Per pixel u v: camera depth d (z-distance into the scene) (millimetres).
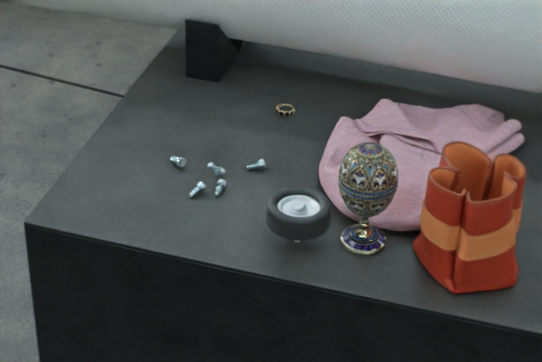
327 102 1498
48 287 1345
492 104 1503
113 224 1305
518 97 1517
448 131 1433
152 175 1375
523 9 1384
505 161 1231
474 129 1444
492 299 1221
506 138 1417
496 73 1423
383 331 1239
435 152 1380
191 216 1318
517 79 1421
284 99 1502
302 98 1504
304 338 1274
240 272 1253
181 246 1278
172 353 1341
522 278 1247
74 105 2626
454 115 1457
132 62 2768
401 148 1376
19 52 2798
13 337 2062
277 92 1514
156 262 1279
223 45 1519
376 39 1440
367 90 1522
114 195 1345
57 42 2835
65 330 1372
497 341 1203
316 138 1437
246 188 1359
